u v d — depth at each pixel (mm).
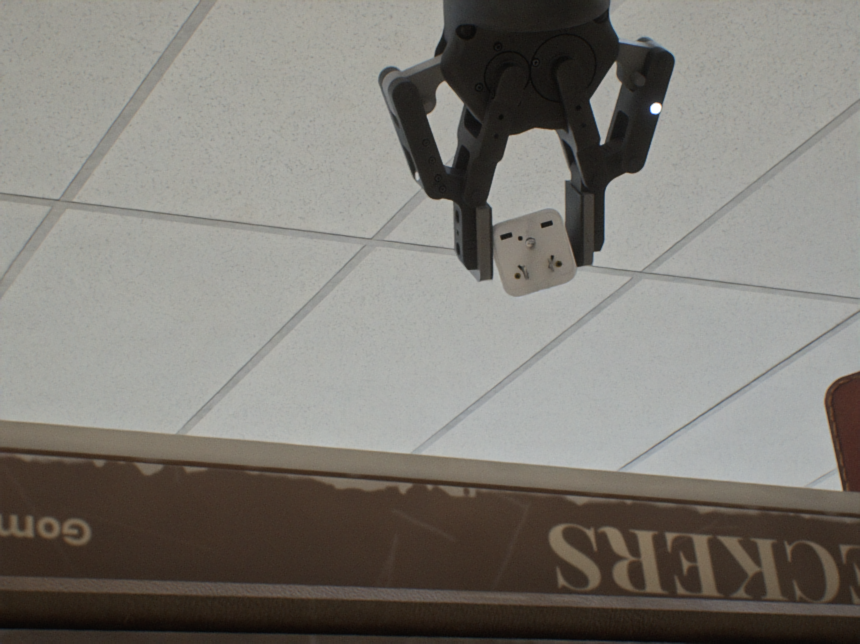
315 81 3383
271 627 422
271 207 3768
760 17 3371
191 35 3214
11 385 4355
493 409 4828
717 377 4814
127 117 3416
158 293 4034
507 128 936
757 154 3811
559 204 3896
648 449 5210
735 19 3367
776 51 3476
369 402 4684
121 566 441
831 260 4283
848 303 4510
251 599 418
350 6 3194
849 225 4136
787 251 4217
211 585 418
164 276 3970
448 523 488
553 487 513
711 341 4608
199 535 454
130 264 3907
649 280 4269
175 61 3280
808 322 4580
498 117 933
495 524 495
